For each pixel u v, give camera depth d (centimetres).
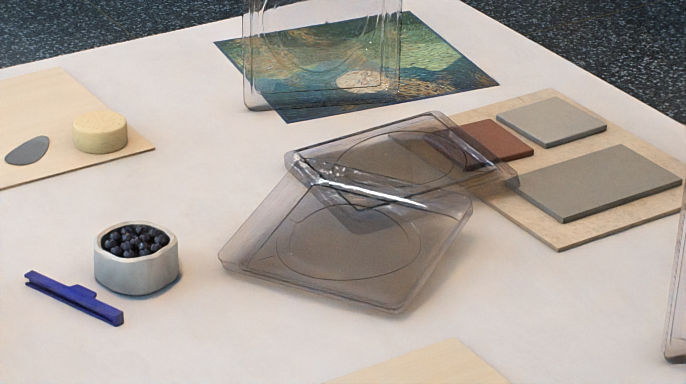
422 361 165.2
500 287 178.3
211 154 205.7
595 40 436.6
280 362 165.7
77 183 198.9
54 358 166.2
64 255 184.0
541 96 219.5
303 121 214.0
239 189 197.7
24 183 198.5
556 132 208.0
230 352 167.2
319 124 213.2
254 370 164.4
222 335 169.9
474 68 228.6
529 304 175.4
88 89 222.4
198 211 192.9
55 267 181.7
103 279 177.5
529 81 225.1
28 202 194.7
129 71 227.6
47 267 181.7
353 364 165.4
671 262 183.1
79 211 192.8
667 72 418.8
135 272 174.9
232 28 241.0
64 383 162.4
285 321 172.3
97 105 217.1
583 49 431.4
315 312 173.8
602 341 169.2
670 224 190.6
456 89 222.5
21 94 220.0
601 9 455.6
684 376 163.8
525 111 213.3
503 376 163.7
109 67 228.7
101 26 443.8
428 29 240.7
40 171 200.7
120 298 176.1
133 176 200.5
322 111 216.4
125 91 221.9
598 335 170.2
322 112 216.1
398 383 161.9
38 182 199.1
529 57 232.2
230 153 206.0
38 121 212.8
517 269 181.7
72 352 167.1
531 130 208.5
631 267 182.1
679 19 449.5
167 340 169.1
